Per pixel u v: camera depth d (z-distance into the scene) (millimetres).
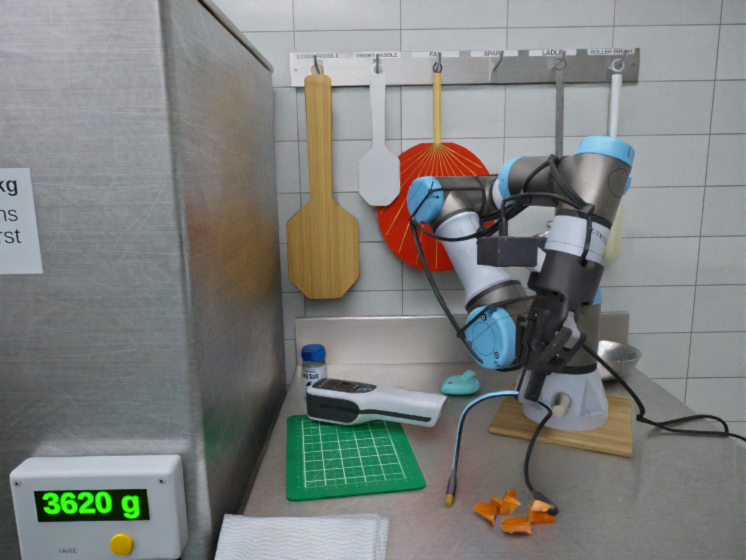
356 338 1139
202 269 587
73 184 526
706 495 677
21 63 505
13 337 553
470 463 759
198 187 578
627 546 588
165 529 554
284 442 826
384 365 1143
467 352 1146
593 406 841
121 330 552
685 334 1164
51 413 568
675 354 1172
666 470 733
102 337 554
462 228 844
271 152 1016
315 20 1046
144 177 525
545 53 1052
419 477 720
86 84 509
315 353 949
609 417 871
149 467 549
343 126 1083
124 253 538
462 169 1061
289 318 1154
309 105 1031
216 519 623
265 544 591
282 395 1101
